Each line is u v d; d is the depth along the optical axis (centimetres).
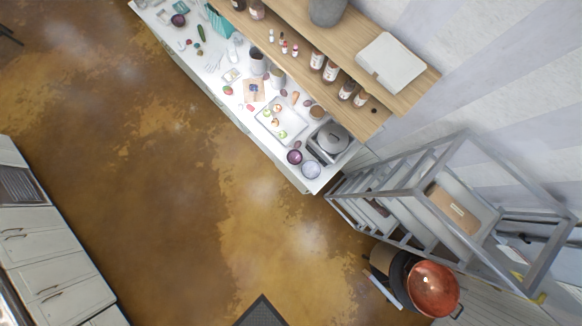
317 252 216.1
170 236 217.7
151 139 243.9
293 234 220.2
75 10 289.4
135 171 234.2
